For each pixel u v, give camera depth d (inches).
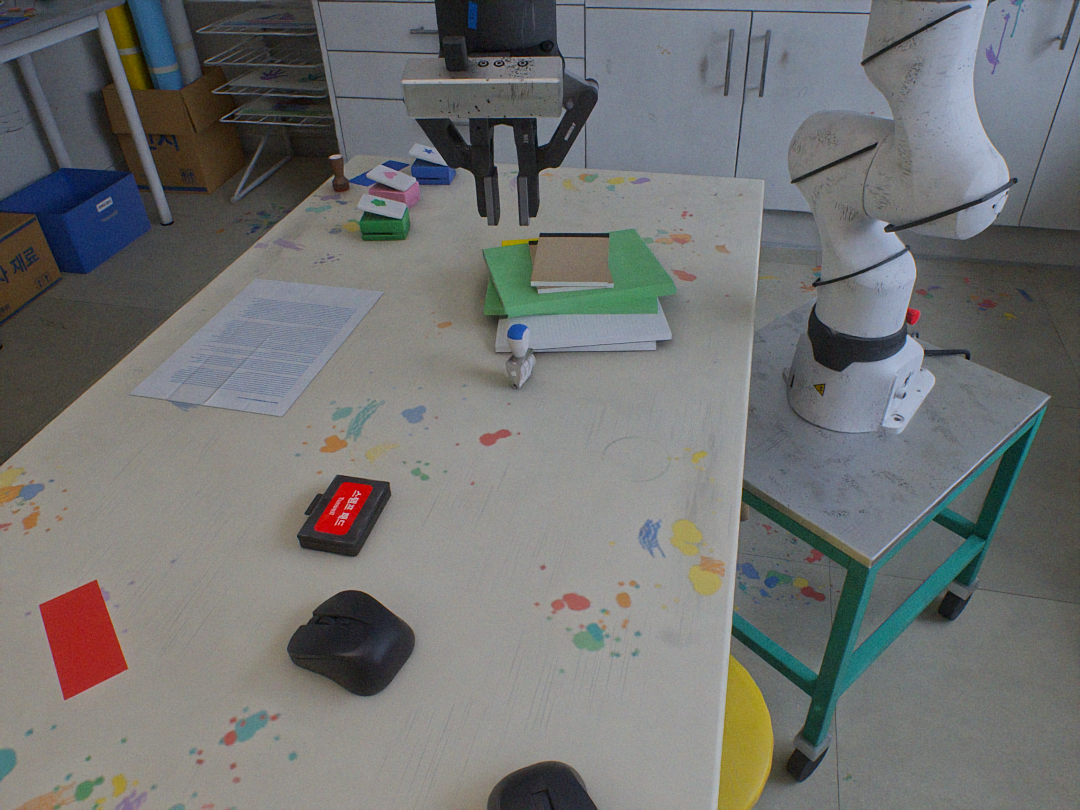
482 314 44.47
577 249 44.73
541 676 26.36
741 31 85.02
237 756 24.47
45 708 25.95
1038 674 52.31
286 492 33.66
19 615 28.97
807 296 91.03
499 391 38.80
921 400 44.67
